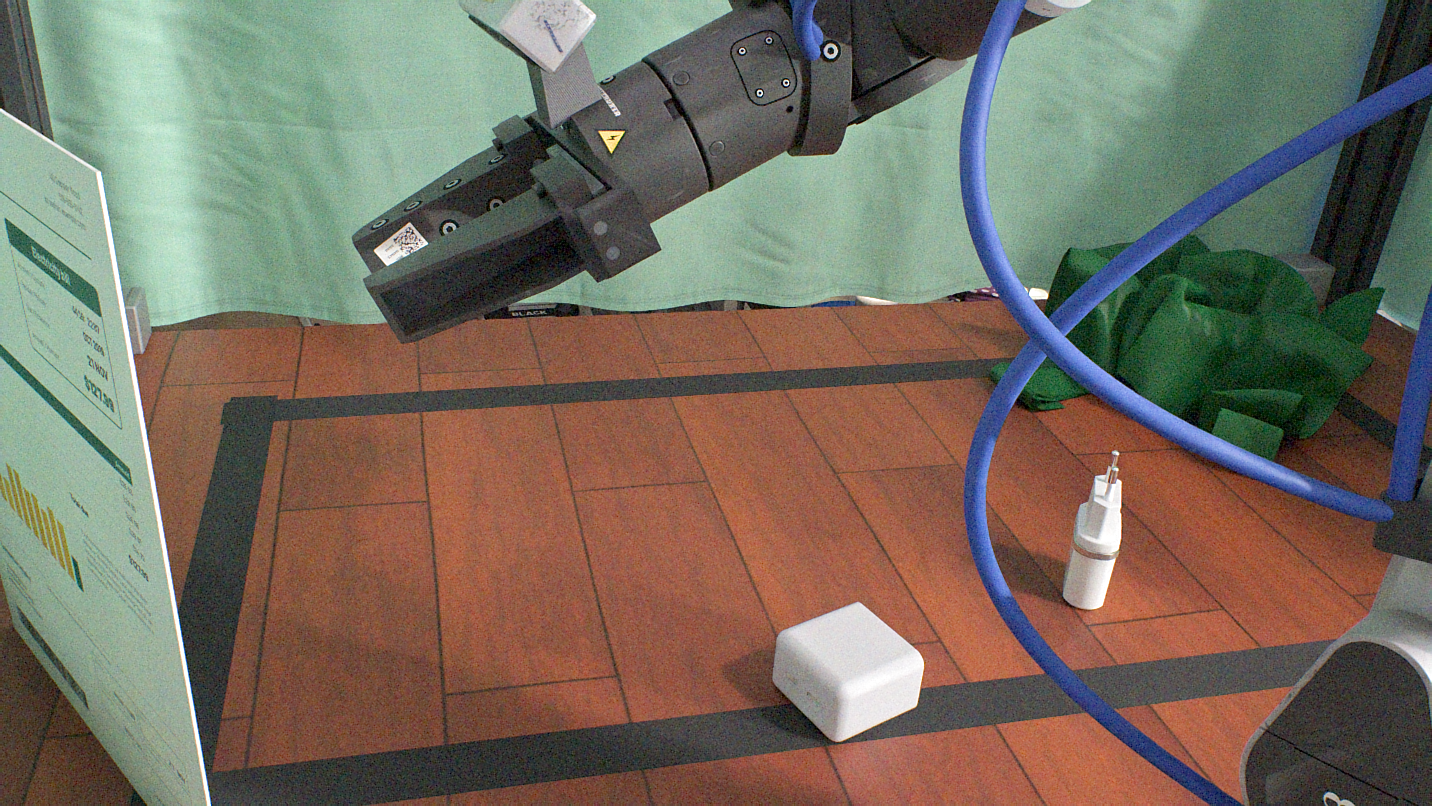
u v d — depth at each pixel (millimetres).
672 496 716
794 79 456
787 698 566
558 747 528
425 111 851
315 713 537
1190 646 621
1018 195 1014
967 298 1438
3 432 474
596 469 737
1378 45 987
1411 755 333
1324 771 354
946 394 859
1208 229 1075
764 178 936
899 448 785
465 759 519
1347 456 816
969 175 301
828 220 964
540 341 892
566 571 643
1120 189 1007
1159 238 308
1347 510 330
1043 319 306
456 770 513
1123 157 995
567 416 793
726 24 461
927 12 430
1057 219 1022
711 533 684
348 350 858
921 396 853
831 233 973
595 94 450
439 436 760
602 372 854
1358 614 656
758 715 555
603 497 710
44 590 504
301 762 511
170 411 765
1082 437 815
